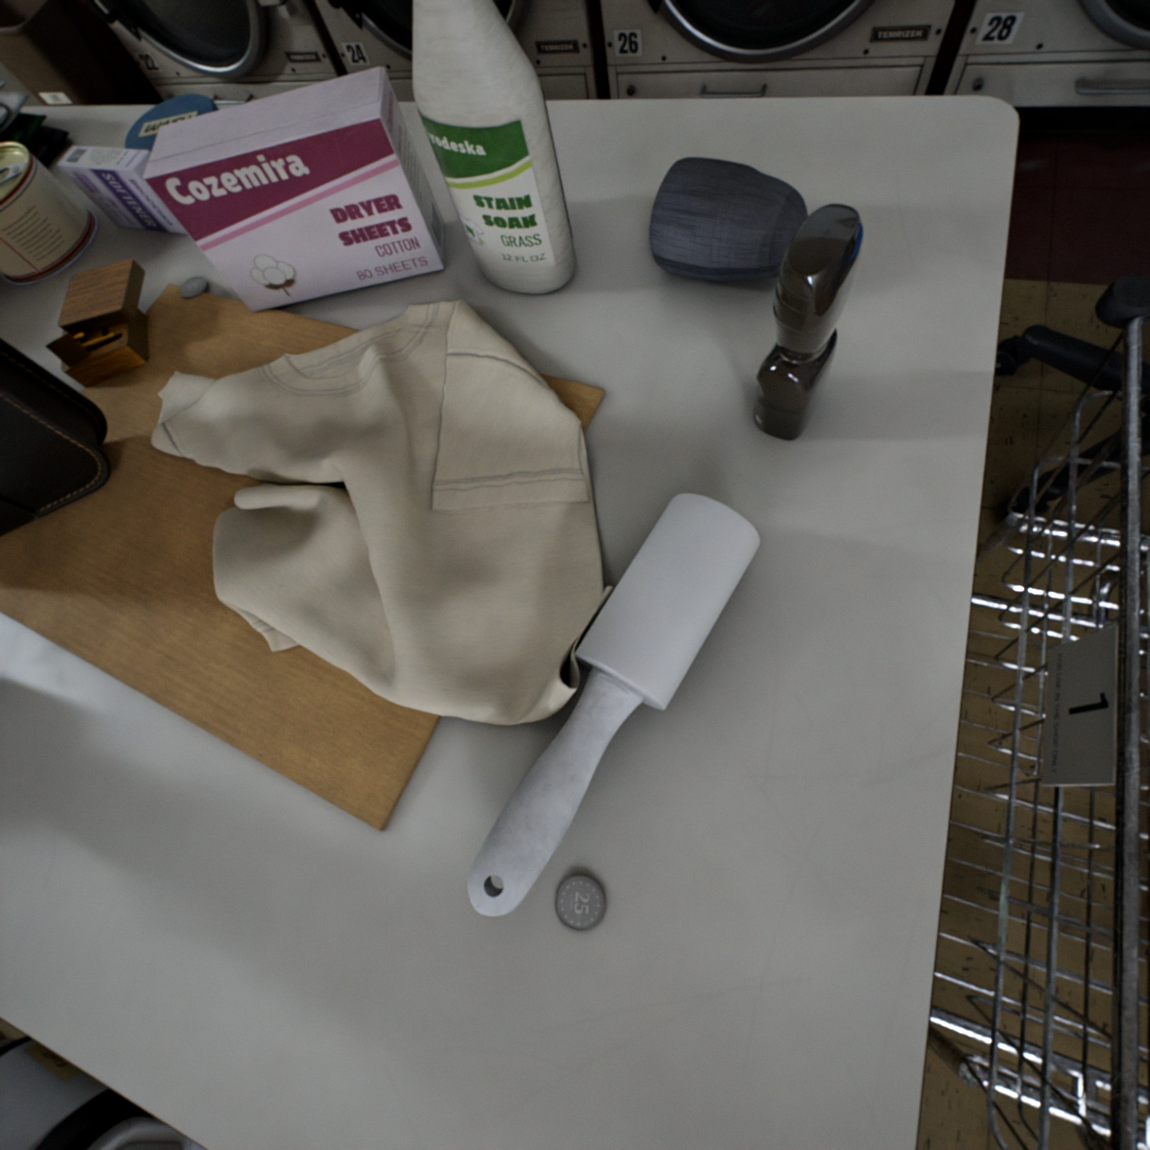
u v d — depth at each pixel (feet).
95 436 1.454
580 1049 0.865
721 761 0.976
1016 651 3.514
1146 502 3.692
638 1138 0.815
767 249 1.209
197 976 1.003
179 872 1.077
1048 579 2.351
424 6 0.976
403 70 6.035
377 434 1.245
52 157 2.180
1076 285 4.357
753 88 5.233
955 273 1.248
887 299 1.256
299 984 0.969
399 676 1.054
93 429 1.439
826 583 1.053
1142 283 1.655
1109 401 1.717
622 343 1.346
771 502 1.131
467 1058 0.887
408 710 1.097
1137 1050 1.096
